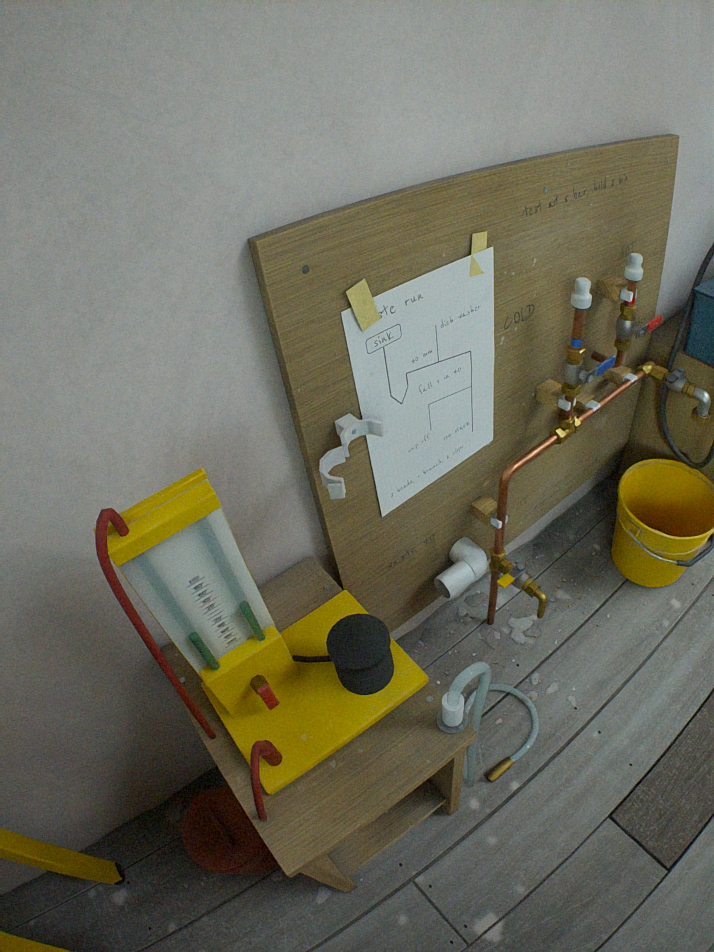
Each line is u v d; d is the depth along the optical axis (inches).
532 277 25.51
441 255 21.29
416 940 24.77
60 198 12.66
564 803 29.56
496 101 19.35
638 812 28.08
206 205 15.40
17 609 18.32
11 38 9.41
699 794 27.87
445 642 39.60
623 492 40.35
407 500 28.70
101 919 26.32
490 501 32.82
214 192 15.31
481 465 31.45
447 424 27.34
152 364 17.19
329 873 21.17
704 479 38.06
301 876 28.36
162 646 24.24
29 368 14.62
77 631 20.67
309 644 22.79
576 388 28.91
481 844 28.60
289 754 19.25
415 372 23.95
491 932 24.50
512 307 25.76
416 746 19.43
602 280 29.07
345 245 18.40
